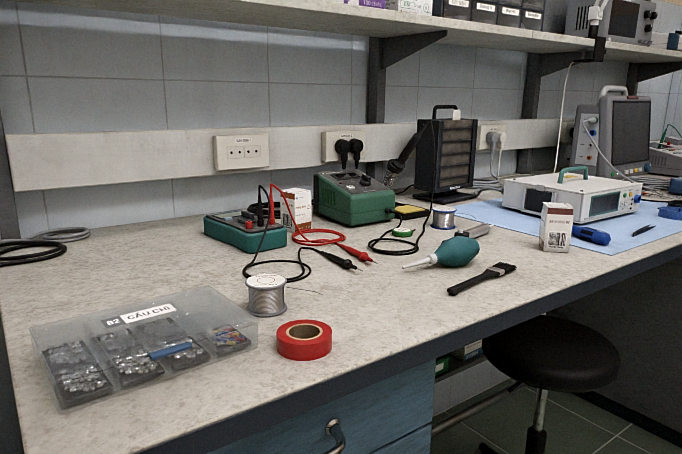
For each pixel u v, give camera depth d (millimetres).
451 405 1958
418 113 1522
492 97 1708
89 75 983
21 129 937
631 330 1817
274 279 653
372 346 566
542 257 889
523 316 698
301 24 1086
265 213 1135
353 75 1351
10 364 521
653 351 1765
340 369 518
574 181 1221
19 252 878
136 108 1047
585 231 983
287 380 497
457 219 1154
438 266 835
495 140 1564
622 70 2178
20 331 591
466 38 1308
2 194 900
